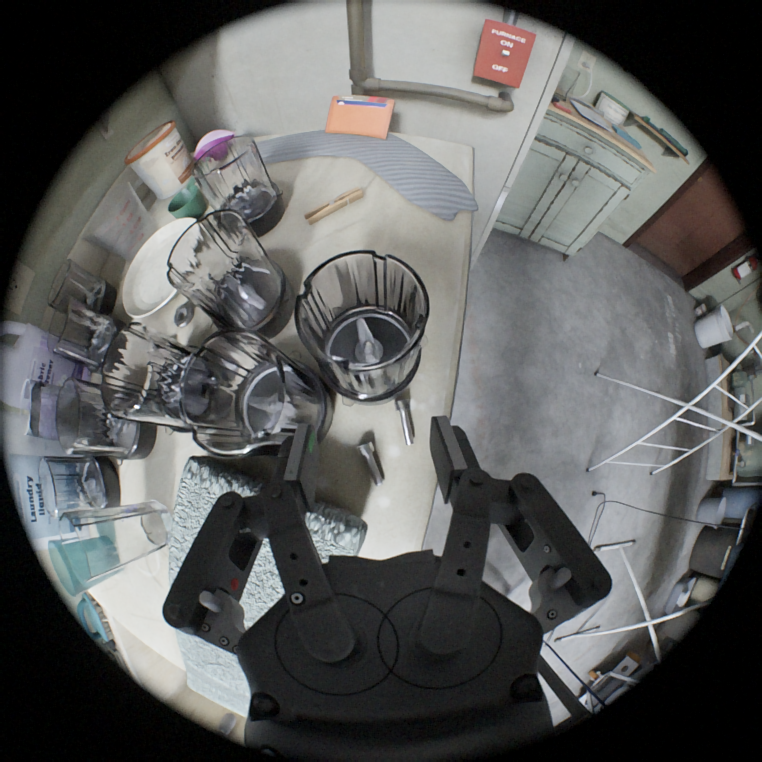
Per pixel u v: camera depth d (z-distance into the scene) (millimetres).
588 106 496
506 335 1214
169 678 250
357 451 240
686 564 904
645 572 945
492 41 132
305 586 58
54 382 171
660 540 985
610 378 1046
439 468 121
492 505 92
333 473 237
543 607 55
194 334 260
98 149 142
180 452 236
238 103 291
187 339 259
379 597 60
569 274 1294
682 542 958
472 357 1192
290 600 53
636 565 965
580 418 1145
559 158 675
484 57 166
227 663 135
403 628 52
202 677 123
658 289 1322
